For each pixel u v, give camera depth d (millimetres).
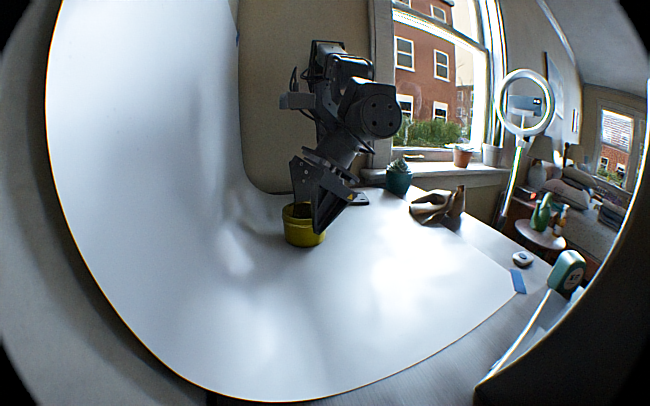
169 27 83
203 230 175
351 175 295
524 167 1058
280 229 386
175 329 85
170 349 72
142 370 55
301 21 461
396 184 560
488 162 864
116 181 60
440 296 219
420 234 366
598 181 1440
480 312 182
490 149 827
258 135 561
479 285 224
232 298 175
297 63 512
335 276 269
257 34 446
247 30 433
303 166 356
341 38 510
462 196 390
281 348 157
